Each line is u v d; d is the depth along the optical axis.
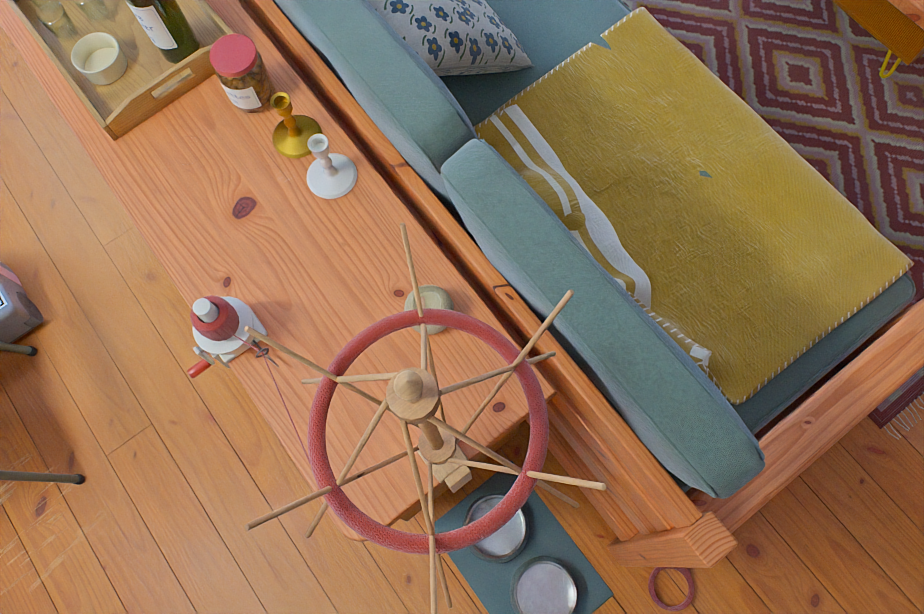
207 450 1.968
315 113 1.352
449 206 1.379
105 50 1.397
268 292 1.243
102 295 2.125
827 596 1.789
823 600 1.786
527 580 1.821
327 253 1.261
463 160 1.071
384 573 1.849
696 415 0.935
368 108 1.197
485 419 1.157
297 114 1.353
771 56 2.278
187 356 2.055
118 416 2.008
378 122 1.242
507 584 1.825
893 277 1.581
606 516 1.619
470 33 1.622
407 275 1.242
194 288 1.251
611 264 1.530
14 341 2.091
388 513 1.118
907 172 2.133
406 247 0.847
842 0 2.033
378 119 1.206
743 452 0.916
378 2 1.543
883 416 1.915
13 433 2.006
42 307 2.121
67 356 2.070
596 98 1.758
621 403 1.016
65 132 2.307
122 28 1.420
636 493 1.265
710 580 1.811
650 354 0.961
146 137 1.350
